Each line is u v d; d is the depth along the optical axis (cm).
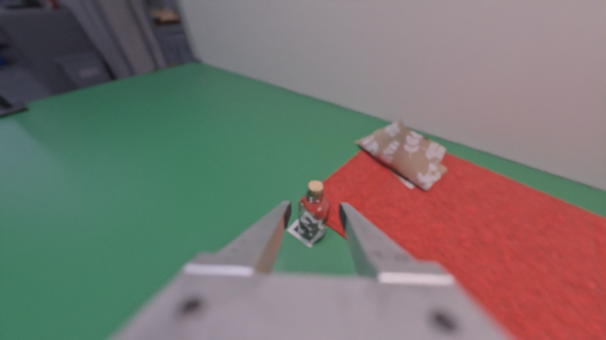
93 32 215.4
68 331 20.3
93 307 21.8
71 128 47.6
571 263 26.0
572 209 32.6
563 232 29.4
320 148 43.9
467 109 41.8
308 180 36.7
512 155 41.6
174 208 31.6
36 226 28.7
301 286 6.1
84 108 55.0
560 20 29.3
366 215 30.9
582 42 29.2
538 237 28.7
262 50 65.0
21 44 204.7
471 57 37.2
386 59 45.6
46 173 36.5
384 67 46.7
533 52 32.5
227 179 36.4
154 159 40.0
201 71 79.1
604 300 22.9
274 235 12.0
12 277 23.8
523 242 28.1
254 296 5.7
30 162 38.6
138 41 172.5
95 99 59.2
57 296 22.5
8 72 328.0
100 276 24.1
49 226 28.8
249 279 6.4
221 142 44.7
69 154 40.6
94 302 22.2
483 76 37.6
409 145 33.2
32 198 32.3
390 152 35.8
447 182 36.5
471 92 39.9
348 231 14.2
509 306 22.4
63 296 22.5
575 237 28.8
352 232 12.7
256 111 55.7
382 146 37.6
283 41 58.7
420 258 26.2
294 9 51.6
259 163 39.8
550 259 26.4
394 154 35.3
